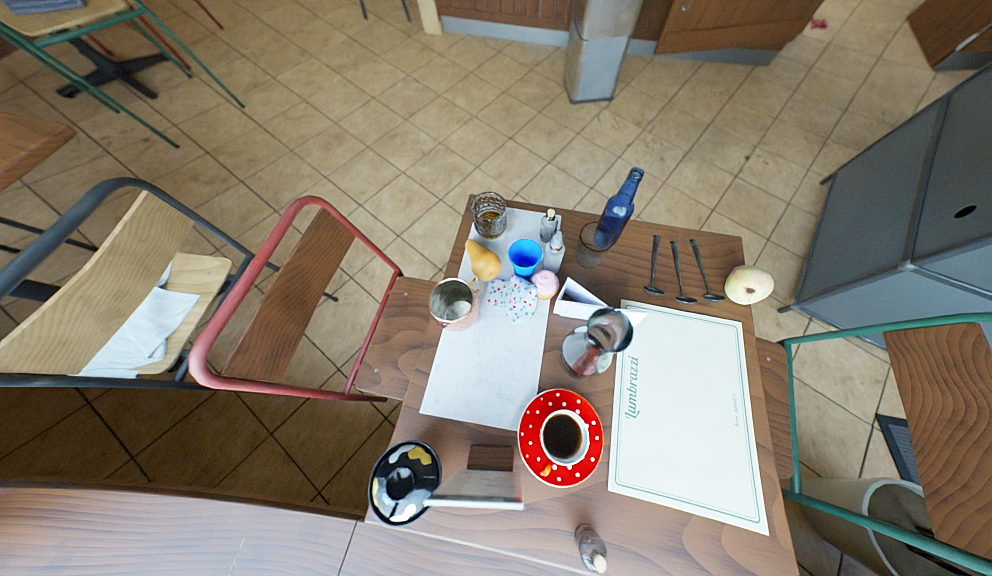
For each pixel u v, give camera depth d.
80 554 0.611
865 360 1.394
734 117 2.026
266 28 2.304
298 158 1.820
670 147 1.911
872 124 1.997
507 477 0.481
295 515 0.623
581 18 1.666
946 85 2.126
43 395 1.296
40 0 1.497
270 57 2.179
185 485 1.167
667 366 0.633
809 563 1.110
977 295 1.009
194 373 0.550
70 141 1.813
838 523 1.030
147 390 1.299
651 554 0.514
